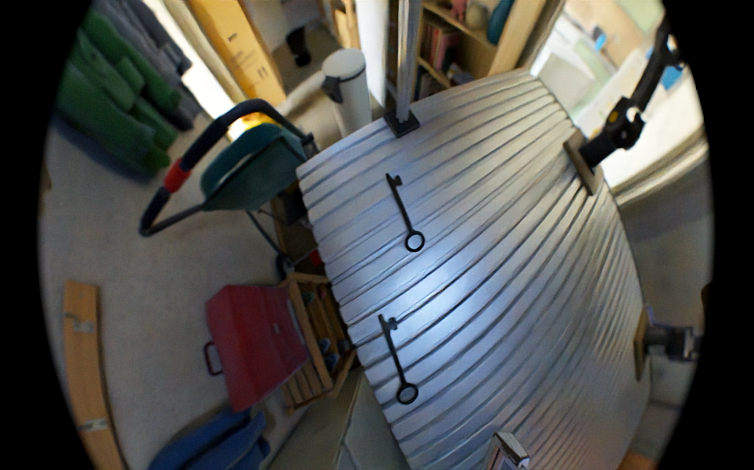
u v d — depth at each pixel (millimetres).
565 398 165
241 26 857
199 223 506
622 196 339
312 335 625
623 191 415
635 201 256
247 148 407
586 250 223
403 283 248
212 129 201
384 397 209
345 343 904
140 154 194
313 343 617
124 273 167
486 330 226
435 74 978
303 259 1198
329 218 281
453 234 259
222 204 488
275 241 1137
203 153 212
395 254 259
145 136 189
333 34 1891
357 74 855
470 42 803
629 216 296
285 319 565
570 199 255
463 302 234
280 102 1659
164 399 166
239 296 386
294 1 1782
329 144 1431
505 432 168
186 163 198
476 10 507
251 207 700
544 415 164
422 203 276
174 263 346
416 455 181
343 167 311
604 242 219
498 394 191
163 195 195
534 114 330
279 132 474
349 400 596
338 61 850
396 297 247
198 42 676
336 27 1684
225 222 676
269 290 537
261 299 473
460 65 981
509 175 277
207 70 866
